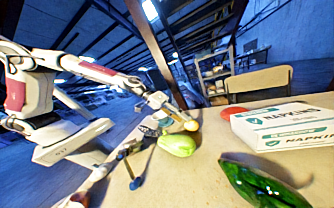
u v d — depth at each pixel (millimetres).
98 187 239
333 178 135
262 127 175
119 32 5468
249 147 216
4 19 829
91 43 5712
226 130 290
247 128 189
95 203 204
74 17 3822
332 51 2080
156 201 173
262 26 3527
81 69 257
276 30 3084
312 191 129
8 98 283
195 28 7577
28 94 290
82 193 204
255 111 226
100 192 224
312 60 2371
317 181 137
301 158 168
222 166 174
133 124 1987
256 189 120
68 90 16063
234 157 205
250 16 4062
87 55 6919
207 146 255
